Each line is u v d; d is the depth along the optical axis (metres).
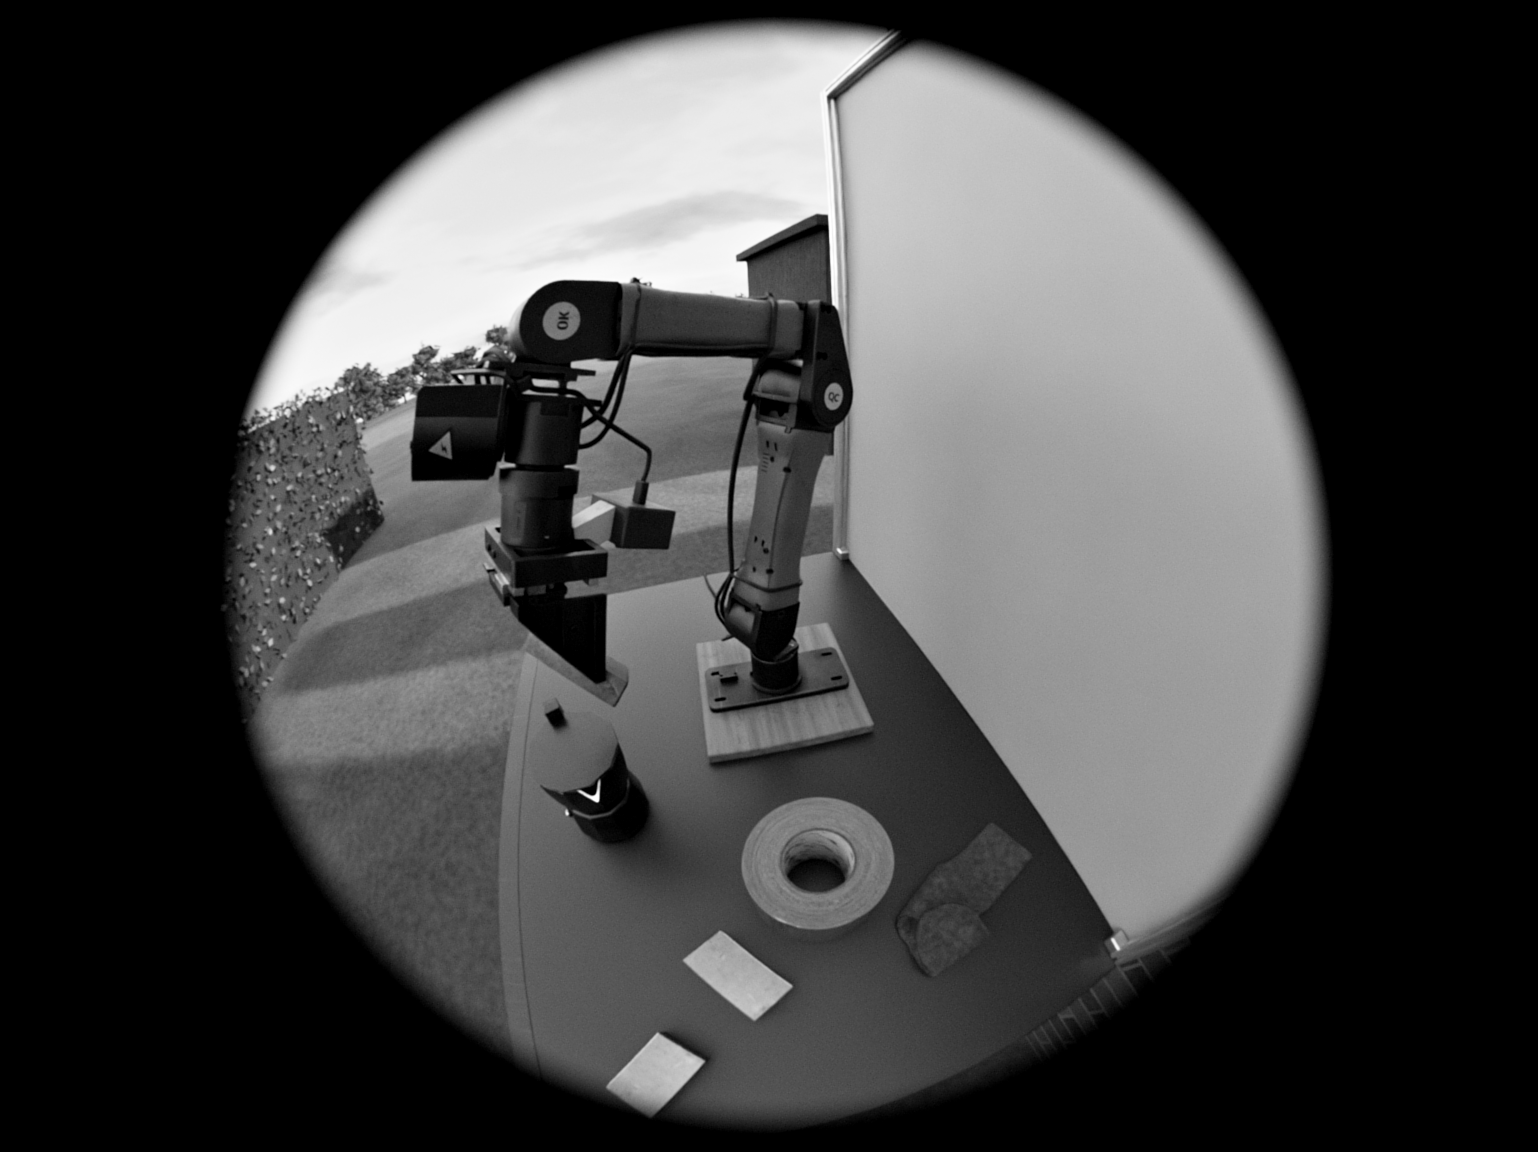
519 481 0.248
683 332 0.282
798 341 0.351
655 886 0.365
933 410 0.492
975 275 0.341
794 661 0.547
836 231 0.542
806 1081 0.181
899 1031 0.218
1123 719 0.281
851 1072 0.186
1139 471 0.239
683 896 0.357
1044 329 0.288
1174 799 0.212
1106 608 0.297
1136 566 0.259
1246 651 0.158
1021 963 0.251
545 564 0.255
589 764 0.355
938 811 0.426
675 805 0.452
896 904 0.339
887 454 0.633
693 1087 0.172
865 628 0.698
